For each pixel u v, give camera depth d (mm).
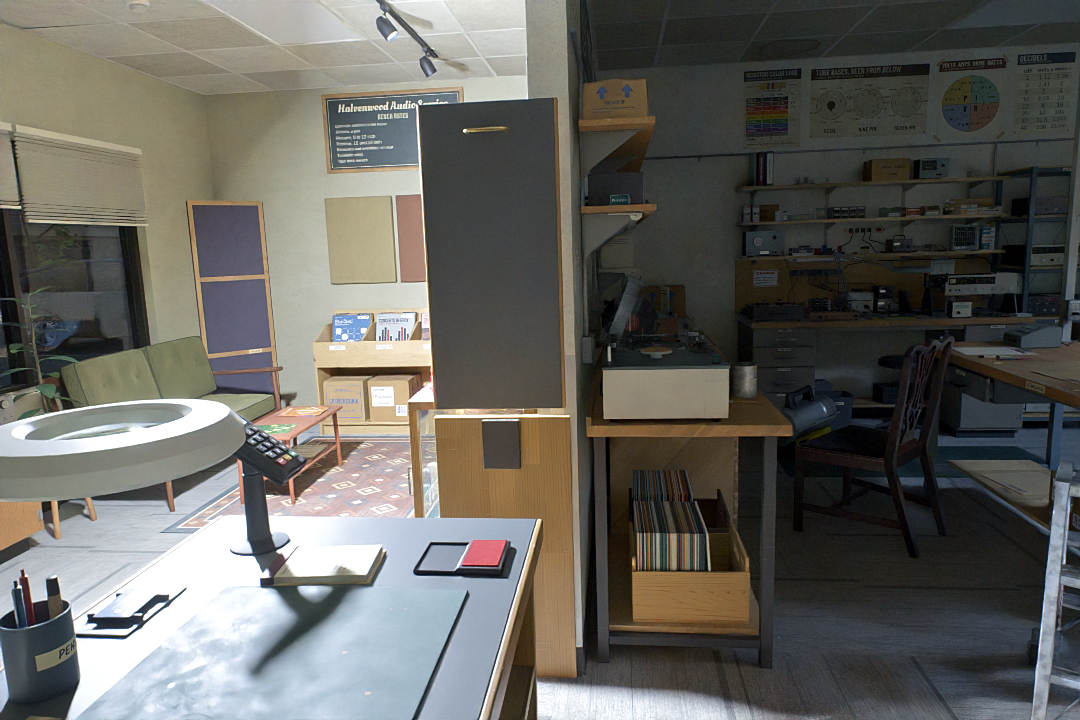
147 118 5168
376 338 5846
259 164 5927
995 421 4957
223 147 5937
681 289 5440
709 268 5673
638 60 5236
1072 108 5212
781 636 2627
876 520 3306
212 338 5841
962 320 4849
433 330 2239
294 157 5886
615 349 2634
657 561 2499
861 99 5349
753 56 5226
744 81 5419
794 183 5501
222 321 5876
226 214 5809
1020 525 3539
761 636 2416
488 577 1111
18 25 4029
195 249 5684
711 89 5456
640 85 2194
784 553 3314
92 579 3283
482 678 852
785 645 2568
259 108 5852
